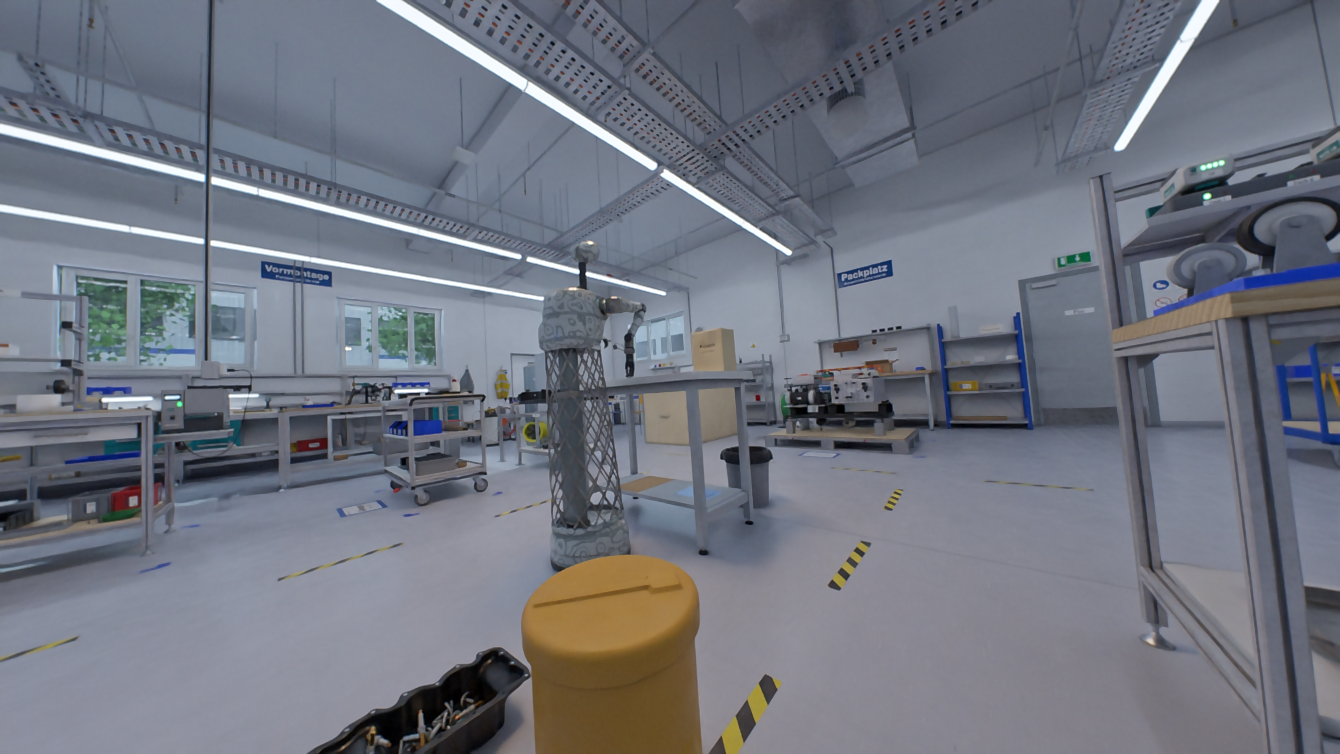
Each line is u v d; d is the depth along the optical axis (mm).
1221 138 3940
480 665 972
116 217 4807
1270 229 561
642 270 10382
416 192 5968
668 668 596
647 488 2293
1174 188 859
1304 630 510
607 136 3221
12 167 4267
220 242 4677
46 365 4346
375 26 3332
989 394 5317
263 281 5812
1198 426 4070
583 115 3022
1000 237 5217
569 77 2677
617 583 754
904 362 6048
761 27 2914
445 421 3771
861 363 5935
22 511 2133
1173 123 4162
